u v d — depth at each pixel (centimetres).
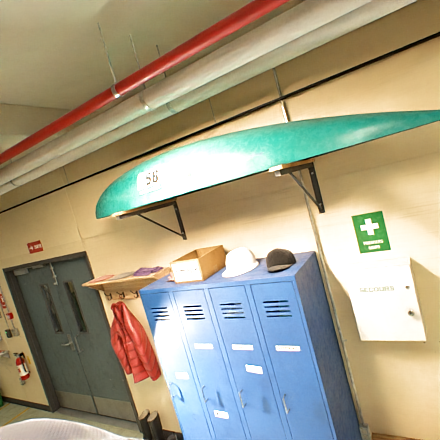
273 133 168.2
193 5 164.3
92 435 59.5
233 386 216.8
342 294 217.5
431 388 202.7
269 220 231.8
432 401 204.0
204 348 222.2
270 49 140.8
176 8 162.9
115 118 186.4
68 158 248.3
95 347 385.0
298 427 198.4
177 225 273.6
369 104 186.4
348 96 190.8
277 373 197.5
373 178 193.5
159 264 293.2
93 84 223.8
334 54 189.7
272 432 209.0
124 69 214.1
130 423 380.2
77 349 404.8
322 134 156.6
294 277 178.7
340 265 214.0
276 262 197.6
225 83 174.0
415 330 185.7
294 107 207.0
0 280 444.6
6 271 428.9
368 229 200.7
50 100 230.6
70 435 59.3
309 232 219.5
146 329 320.3
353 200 201.6
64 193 337.6
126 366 322.7
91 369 399.0
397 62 175.8
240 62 147.0
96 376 397.0
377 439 219.4
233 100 225.9
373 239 200.6
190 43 132.7
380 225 197.0
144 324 320.2
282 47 154.6
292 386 194.3
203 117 240.1
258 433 214.9
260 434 214.2
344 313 219.5
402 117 145.9
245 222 241.5
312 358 184.4
